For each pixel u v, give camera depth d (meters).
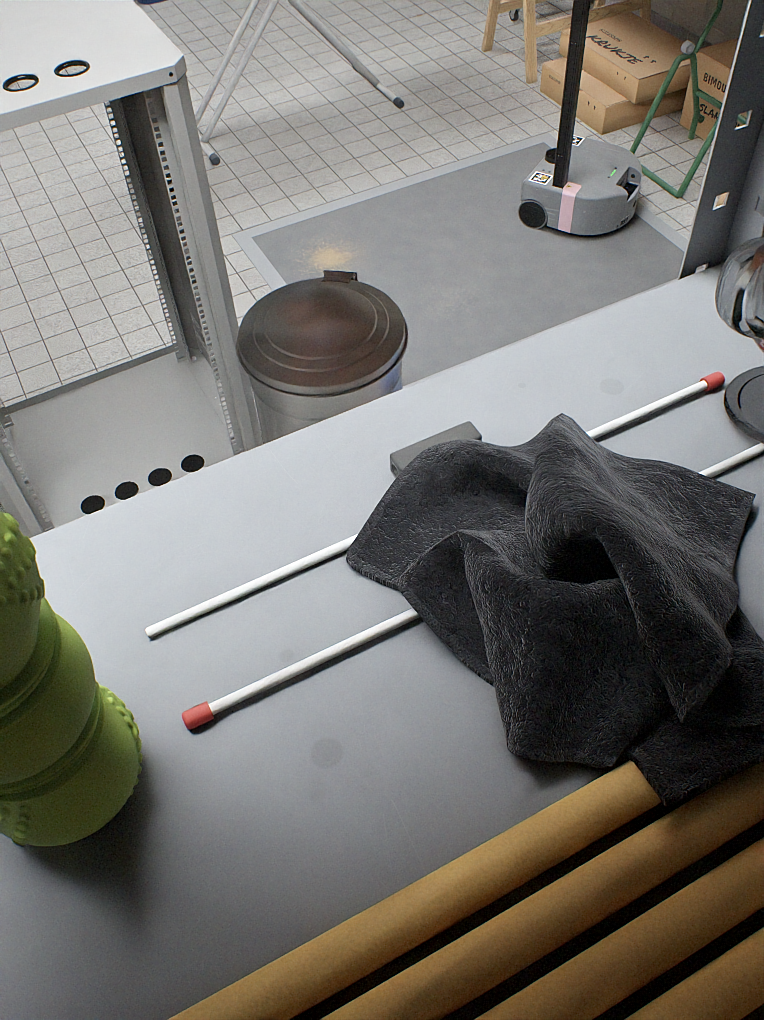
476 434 0.455
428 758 0.362
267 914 0.327
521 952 0.301
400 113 3.399
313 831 0.346
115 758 0.326
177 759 0.366
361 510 0.444
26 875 0.339
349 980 0.301
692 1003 0.287
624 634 0.357
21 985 0.314
